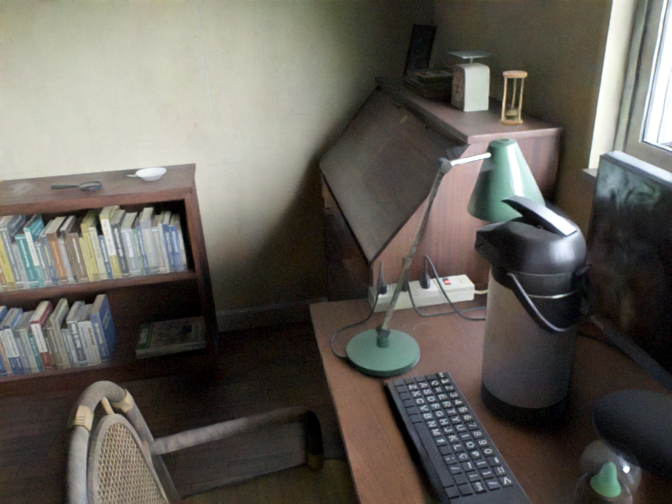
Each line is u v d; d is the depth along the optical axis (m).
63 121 2.192
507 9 1.660
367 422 1.002
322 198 2.374
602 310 1.041
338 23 2.215
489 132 1.392
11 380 2.256
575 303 0.891
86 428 0.844
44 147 2.219
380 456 0.929
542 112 1.531
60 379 2.303
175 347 2.370
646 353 0.934
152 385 2.332
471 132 1.400
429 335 1.234
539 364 0.921
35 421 2.167
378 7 2.215
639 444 0.909
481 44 1.861
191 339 2.396
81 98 2.170
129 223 2.160
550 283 0.861
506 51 1.695
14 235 2.056
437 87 1.815
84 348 2.285
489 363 0.982
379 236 1.531
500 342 0.941
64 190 2.075
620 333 0.996
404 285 1.324
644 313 0.927
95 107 2.191
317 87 2.300
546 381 0.936
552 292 0.868
